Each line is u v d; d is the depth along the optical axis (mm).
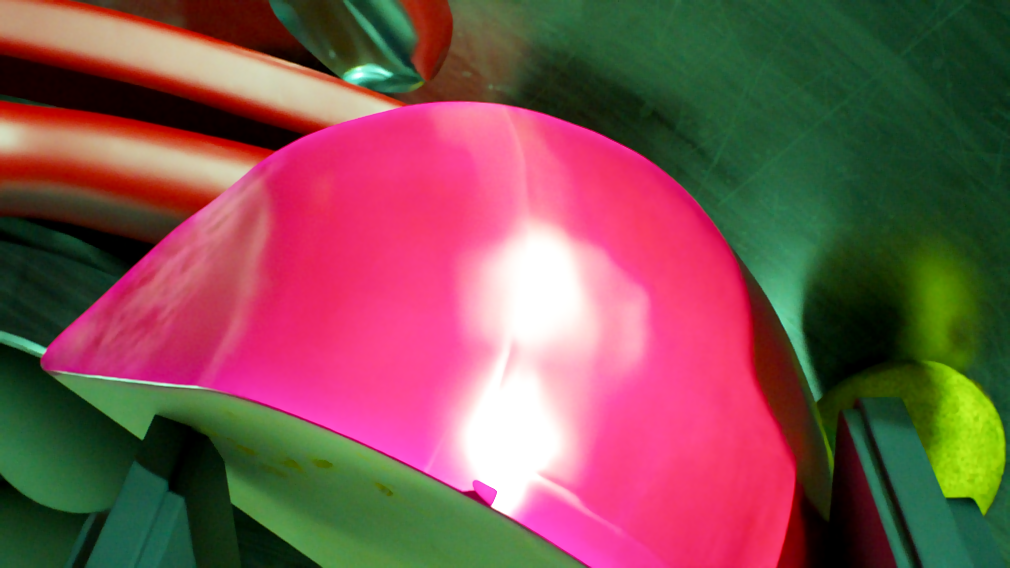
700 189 328
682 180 326
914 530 143
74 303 279
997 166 318
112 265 299
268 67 286
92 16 278
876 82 305
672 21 298
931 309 348
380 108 290
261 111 285
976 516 157
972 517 157
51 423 336
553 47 305
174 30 283
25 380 335
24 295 273
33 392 335
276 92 285
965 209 327
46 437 336
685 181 326
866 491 154
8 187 271
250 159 282
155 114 308
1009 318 348
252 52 287
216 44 284
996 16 292
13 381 335
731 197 329
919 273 340
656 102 312
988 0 290
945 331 352
